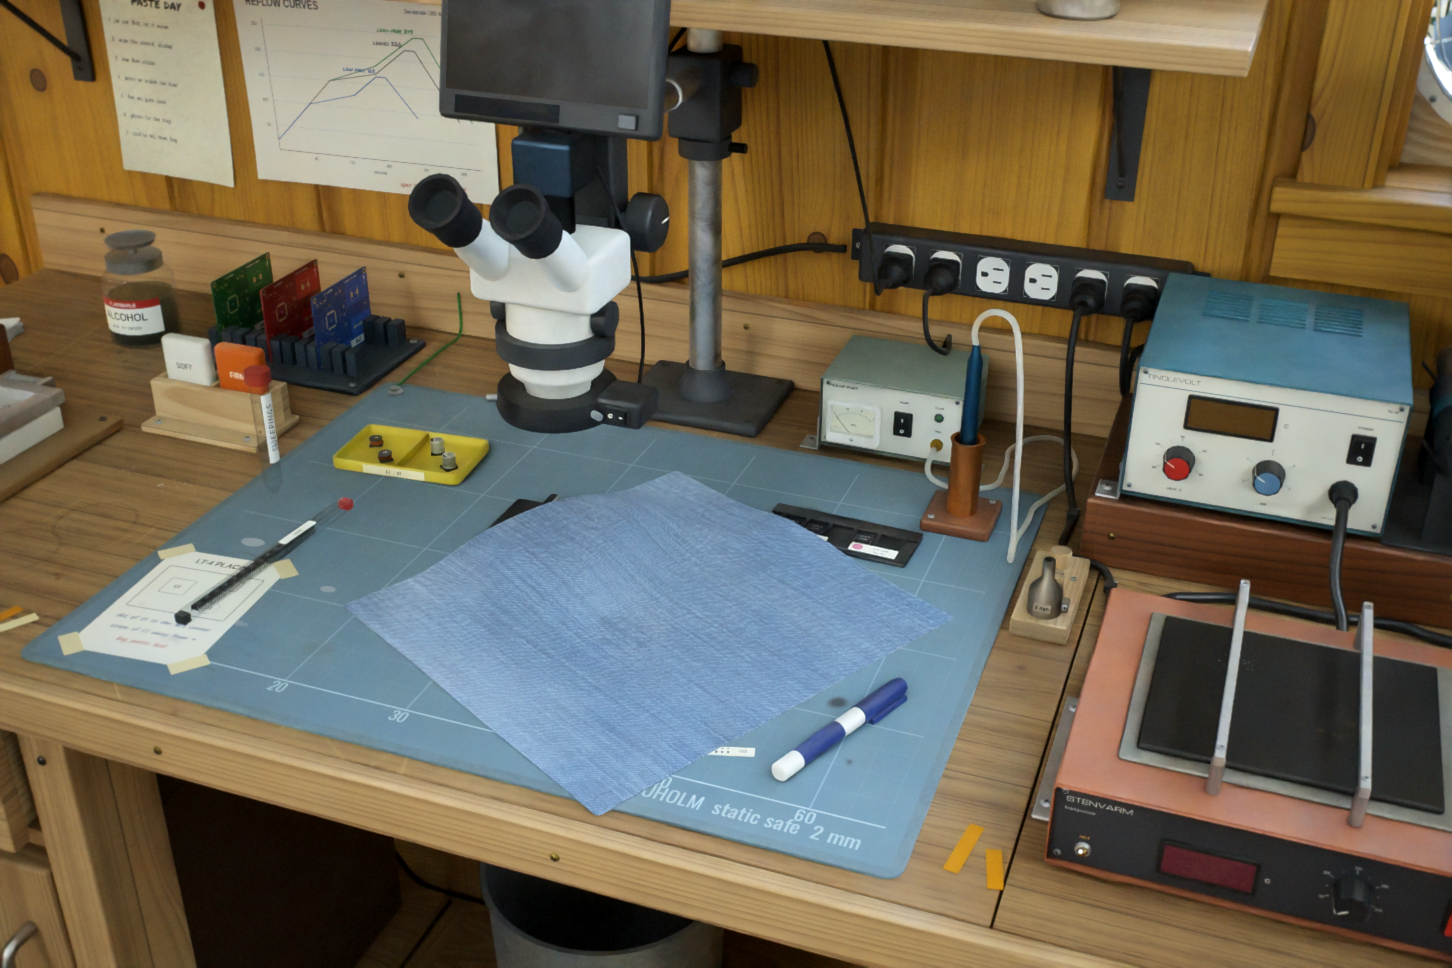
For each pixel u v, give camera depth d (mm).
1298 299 1325
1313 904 911
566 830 995
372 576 1257
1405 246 1328
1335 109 1297
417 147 1642
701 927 1532
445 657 1155
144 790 1300
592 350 1170
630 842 986
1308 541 1214
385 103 1632
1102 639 1067
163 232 1787
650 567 1258
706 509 1356
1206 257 1407
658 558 1272
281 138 1697
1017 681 1142
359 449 1446
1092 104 1381
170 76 1711
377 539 1308
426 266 1681
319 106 1661
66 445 1437
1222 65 1110
